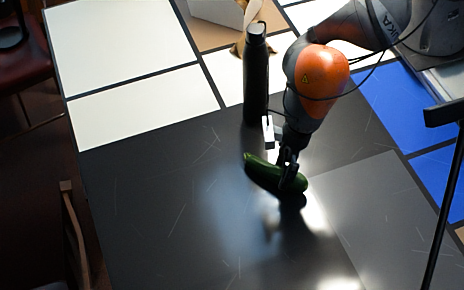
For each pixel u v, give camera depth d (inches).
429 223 69.66
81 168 75.43
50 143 127.85
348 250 67.74
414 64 83.07
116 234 69.48
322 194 72.47
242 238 68.95
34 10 123.27
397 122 79.27
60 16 94.05
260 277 65.90
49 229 114.64
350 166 74.96
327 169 74.74
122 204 72.02
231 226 69.95
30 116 132.77
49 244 112.60
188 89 83.52
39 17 145.20
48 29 92.18
